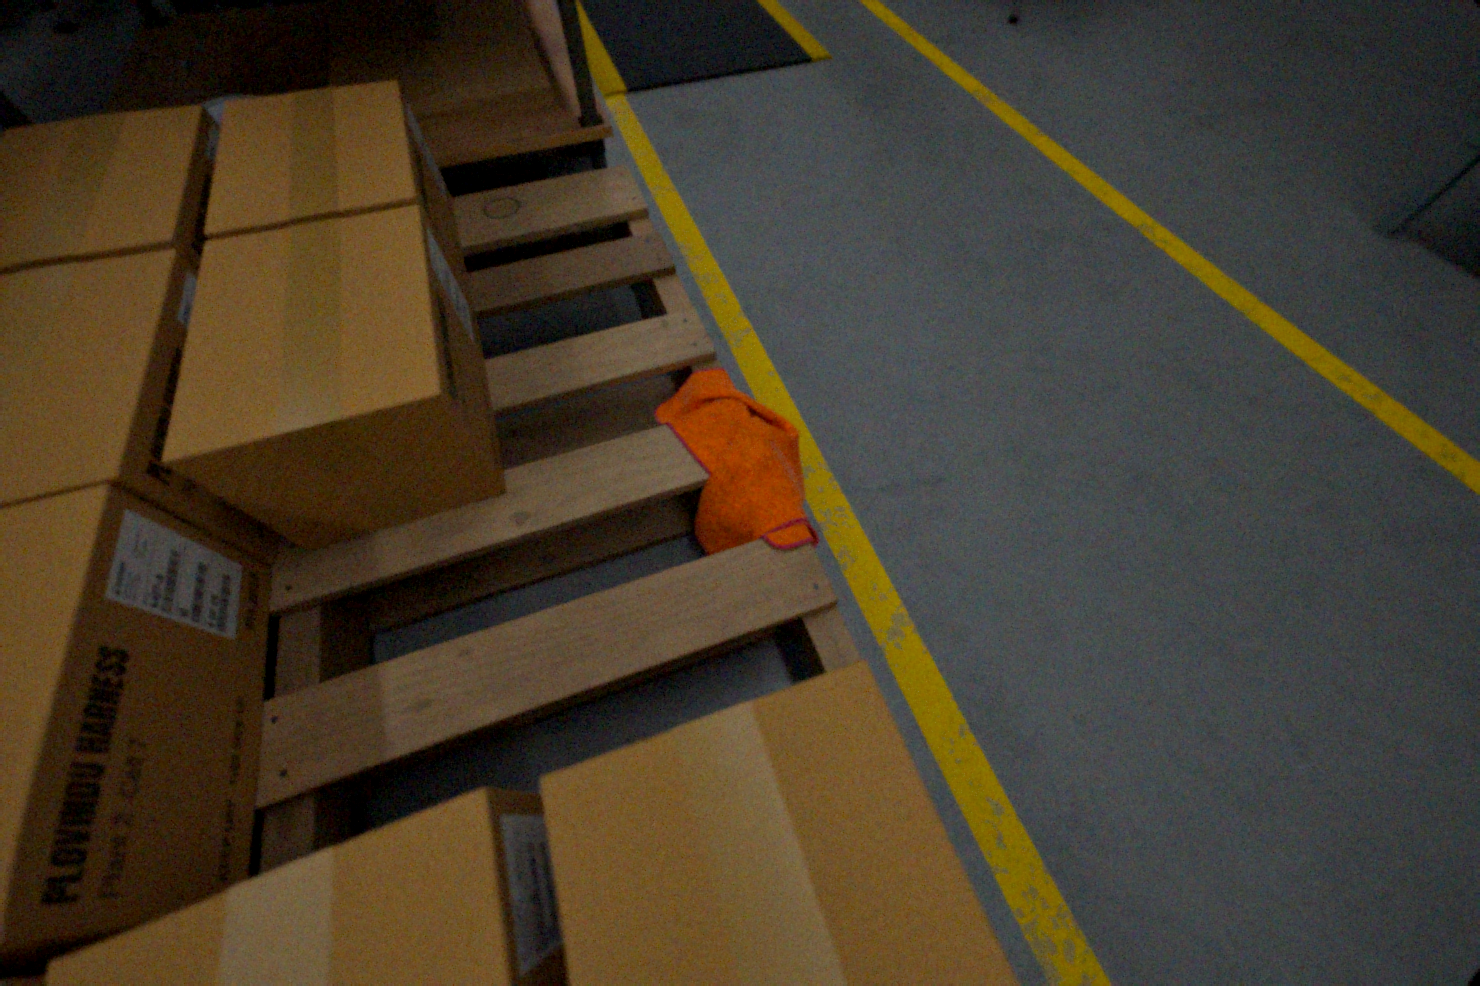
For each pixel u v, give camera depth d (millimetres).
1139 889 517
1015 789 558
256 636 502
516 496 597
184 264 559
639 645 514
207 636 451
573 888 284
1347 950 497
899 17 1548
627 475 611
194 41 1061
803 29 1485
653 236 833
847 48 1448
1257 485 747
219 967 270
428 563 557
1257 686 611
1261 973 488
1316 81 1331
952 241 1024
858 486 746
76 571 376
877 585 672
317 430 445
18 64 1362
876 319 914
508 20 1066
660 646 513
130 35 1443
